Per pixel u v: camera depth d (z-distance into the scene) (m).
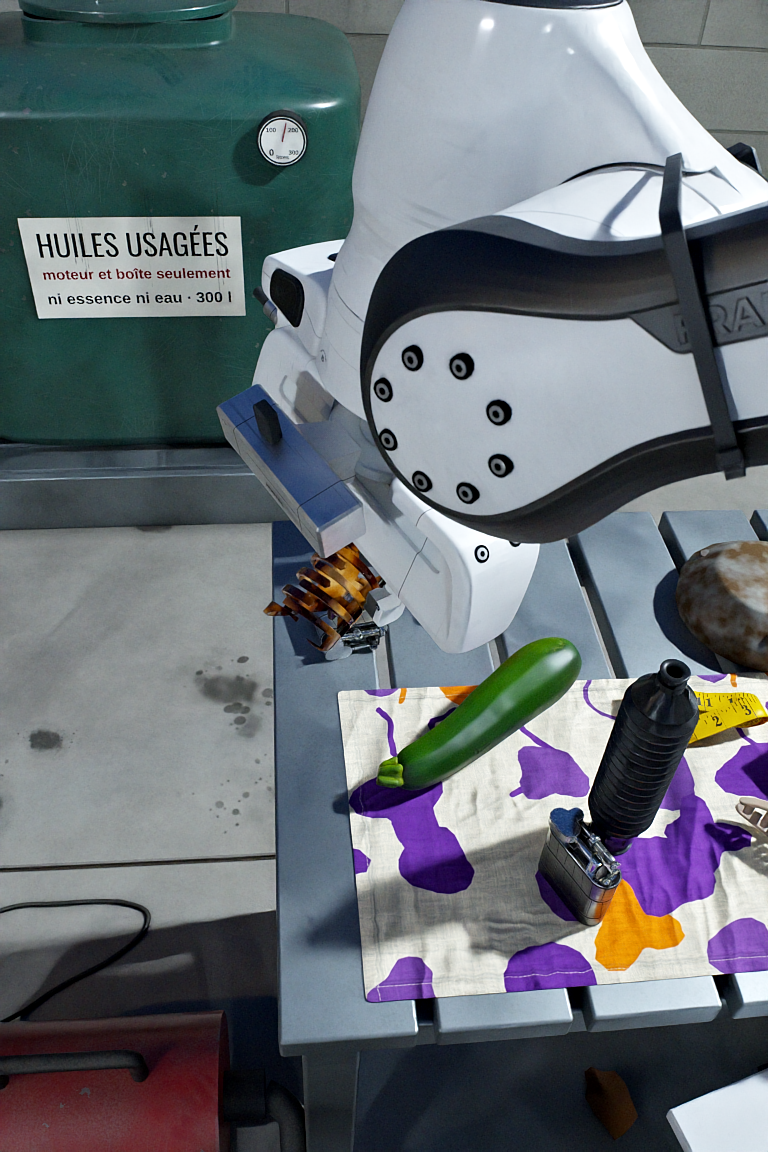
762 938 0.637
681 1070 1.110
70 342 1.861
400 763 0.694
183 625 1.888
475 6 0.297
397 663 0.806
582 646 0.829
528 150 0.322
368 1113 1.064
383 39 2.194
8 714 1.710
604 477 0.256
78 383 1.926
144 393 1.956
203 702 1.750
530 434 0.256
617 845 0.668
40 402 1.952
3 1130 1.035
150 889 1.476
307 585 0.526
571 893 0.636
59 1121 1.043
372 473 0.453
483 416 0.259
